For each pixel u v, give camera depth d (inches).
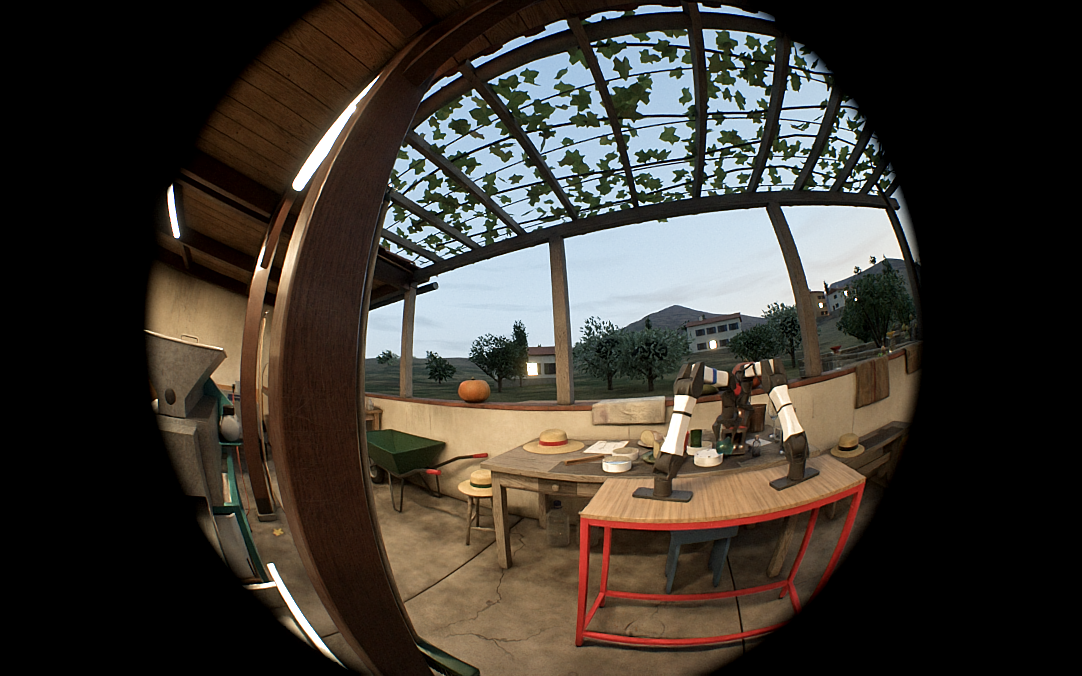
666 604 25.86
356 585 8.81
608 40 28.56
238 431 30.49
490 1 17.07
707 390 59.16
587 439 70.39
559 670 14.28
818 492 12.83
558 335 81.72
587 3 19.77
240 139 26.01
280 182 48.53
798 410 44.71
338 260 13.74
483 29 17.21
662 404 61.97
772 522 37.25
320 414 11.51
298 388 10.53
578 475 41.78
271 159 38.87
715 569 28.54
